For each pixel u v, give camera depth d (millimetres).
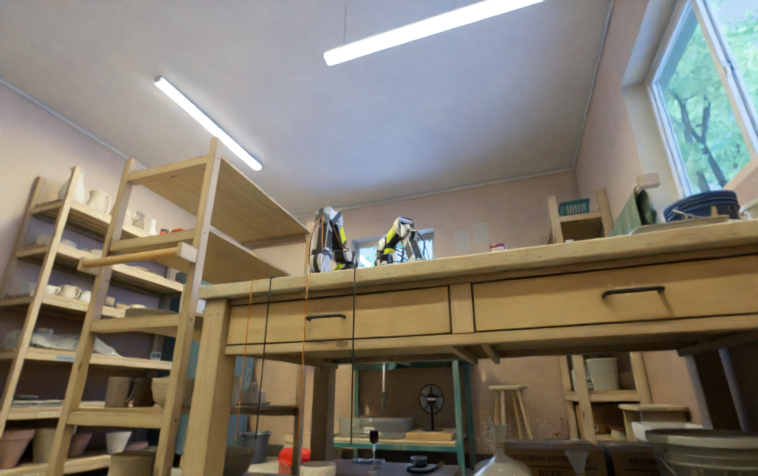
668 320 833
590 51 2465
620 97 2210
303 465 1203
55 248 2471
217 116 3032
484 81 2708
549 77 2671
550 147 3436
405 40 1959
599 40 2387
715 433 953
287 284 1161
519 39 2383
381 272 1066
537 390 3225
